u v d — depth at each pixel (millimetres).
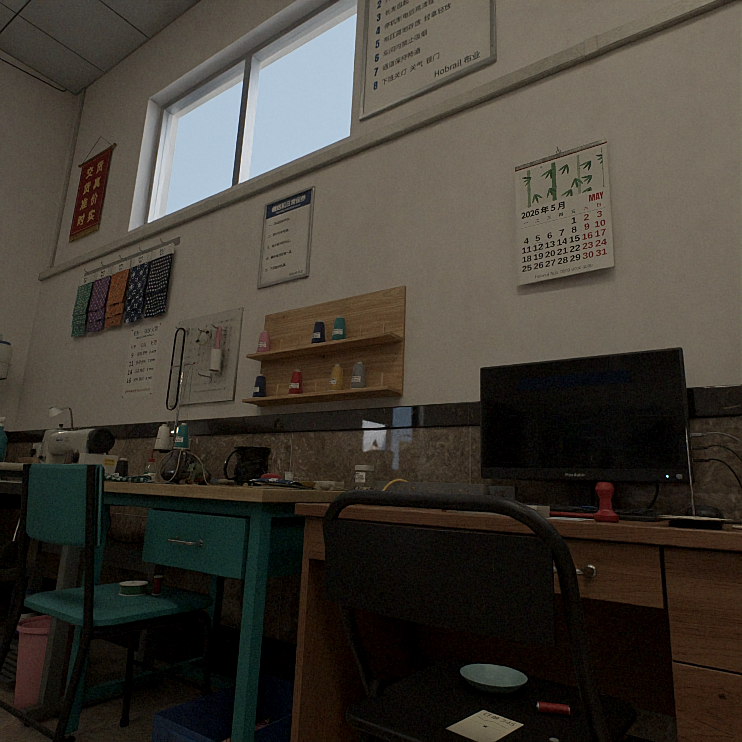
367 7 2482
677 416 1288
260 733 1307
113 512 2826
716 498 1325
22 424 3724
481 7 2099
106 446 2248
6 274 3848
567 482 1536
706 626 799
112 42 3851
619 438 1352
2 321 3799
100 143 3935
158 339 2951
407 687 922
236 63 3253
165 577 2474
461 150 2021
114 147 3783
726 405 1344
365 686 901
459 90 2086
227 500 1403
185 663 1950
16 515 3454
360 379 1978
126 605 1425
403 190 2147
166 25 3683
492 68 2016
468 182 1972
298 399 2160
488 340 1794
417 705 846
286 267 2449
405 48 2296
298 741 1184
